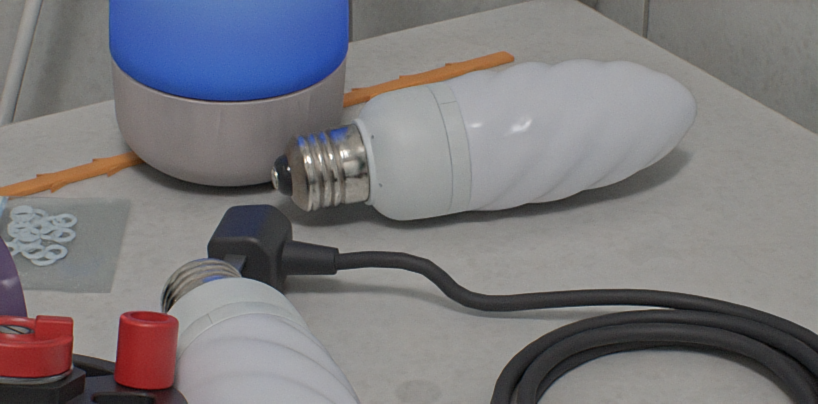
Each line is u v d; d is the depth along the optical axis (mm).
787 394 531
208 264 532
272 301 496
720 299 578
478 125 601
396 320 567
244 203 634
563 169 610
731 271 594
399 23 861
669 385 536
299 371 457
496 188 608
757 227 620
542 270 594
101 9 775
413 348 553
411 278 590
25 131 684
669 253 604
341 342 556
